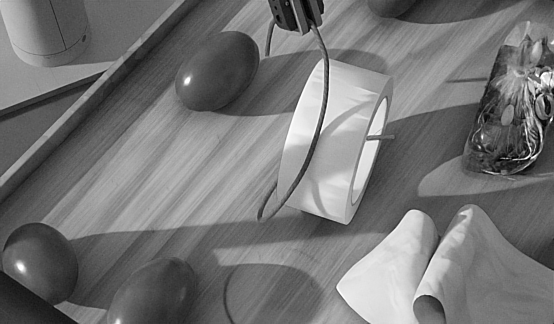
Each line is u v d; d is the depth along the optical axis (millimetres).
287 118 824
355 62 853
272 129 818
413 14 880
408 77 845
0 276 335
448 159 803
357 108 697
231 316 734
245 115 825
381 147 809
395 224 773
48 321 323
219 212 779
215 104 806
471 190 789
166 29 863
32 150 787
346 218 732
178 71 810
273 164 801
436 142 812
